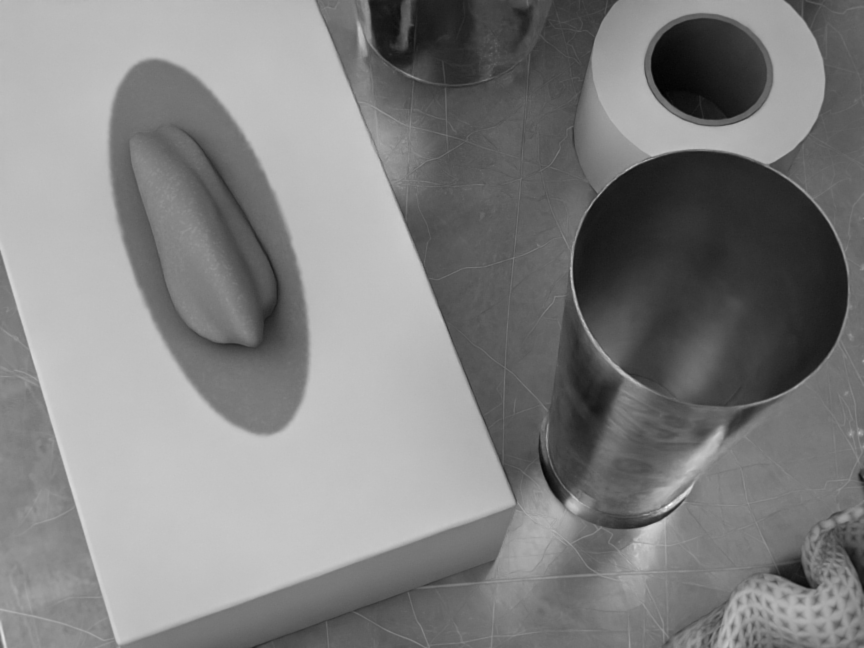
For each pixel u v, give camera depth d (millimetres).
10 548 513
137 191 486
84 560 513
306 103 500
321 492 453
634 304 487
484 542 485
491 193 568
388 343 470
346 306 474
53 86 498
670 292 479
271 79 502
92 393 461
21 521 517
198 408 461
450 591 514
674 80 580
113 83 500
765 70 536
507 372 543
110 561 443
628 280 470
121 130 494
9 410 531
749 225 430
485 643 508
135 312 471
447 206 566
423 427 461
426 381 466
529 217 565
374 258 481
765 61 535
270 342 469
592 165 560
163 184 468
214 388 463
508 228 563
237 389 463
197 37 507
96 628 505
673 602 515
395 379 466
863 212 571
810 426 540
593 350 391
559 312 552
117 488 451
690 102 586
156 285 474
